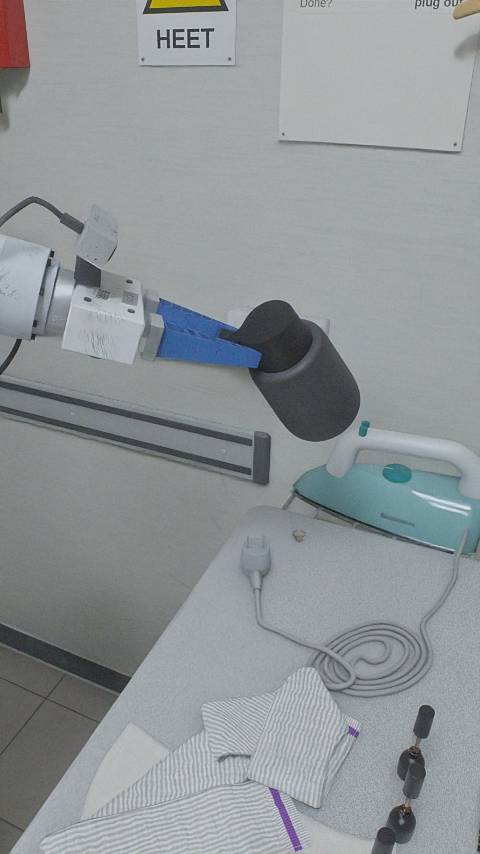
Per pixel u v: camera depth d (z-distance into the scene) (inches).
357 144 30.69
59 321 19.40
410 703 24.05
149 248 38.39
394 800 20.62
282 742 21.89
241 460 42.50
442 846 19.26
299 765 20.98
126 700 23.98
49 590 60.15
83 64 34.58
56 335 44.72
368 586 29.80
